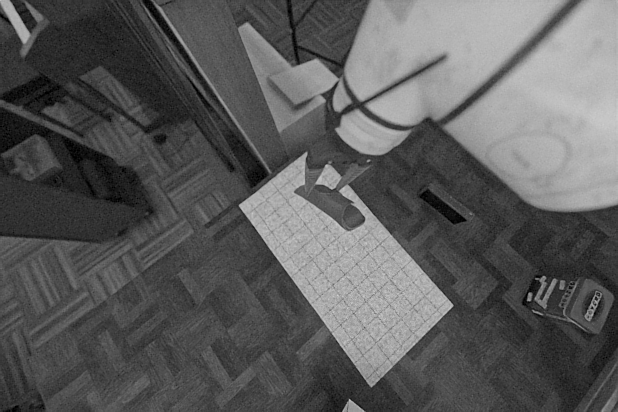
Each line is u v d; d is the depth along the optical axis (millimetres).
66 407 512
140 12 396
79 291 1445
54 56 1048
